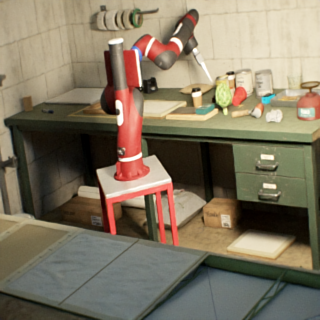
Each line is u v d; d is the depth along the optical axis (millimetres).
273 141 3969
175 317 2094
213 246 4573
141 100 3990
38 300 2305
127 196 3845
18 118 5228
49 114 5175
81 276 2399
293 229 4598
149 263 2378
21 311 4651
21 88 5479
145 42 4295
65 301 2264
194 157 5318
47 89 5692
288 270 2177
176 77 5246
